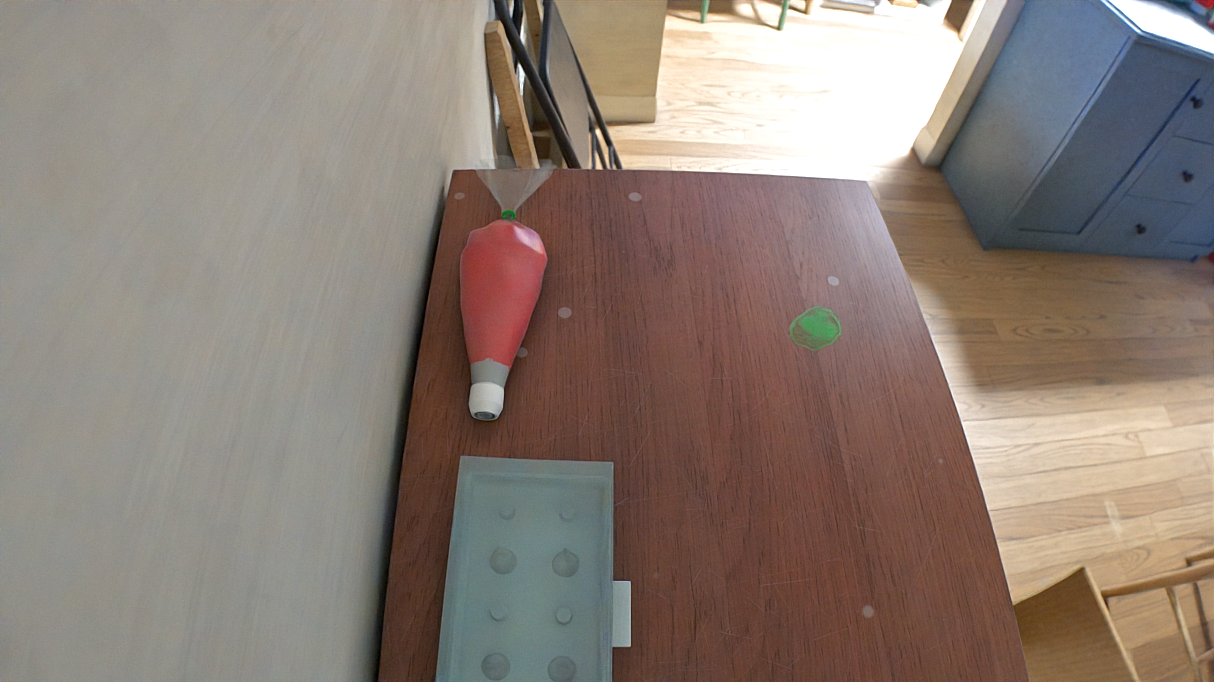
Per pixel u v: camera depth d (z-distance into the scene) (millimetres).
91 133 139
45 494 121
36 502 118
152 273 172
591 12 1702
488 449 453
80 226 138
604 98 1966
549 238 582
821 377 496
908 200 1866
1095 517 1212
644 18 1718
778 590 392
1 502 106
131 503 157
